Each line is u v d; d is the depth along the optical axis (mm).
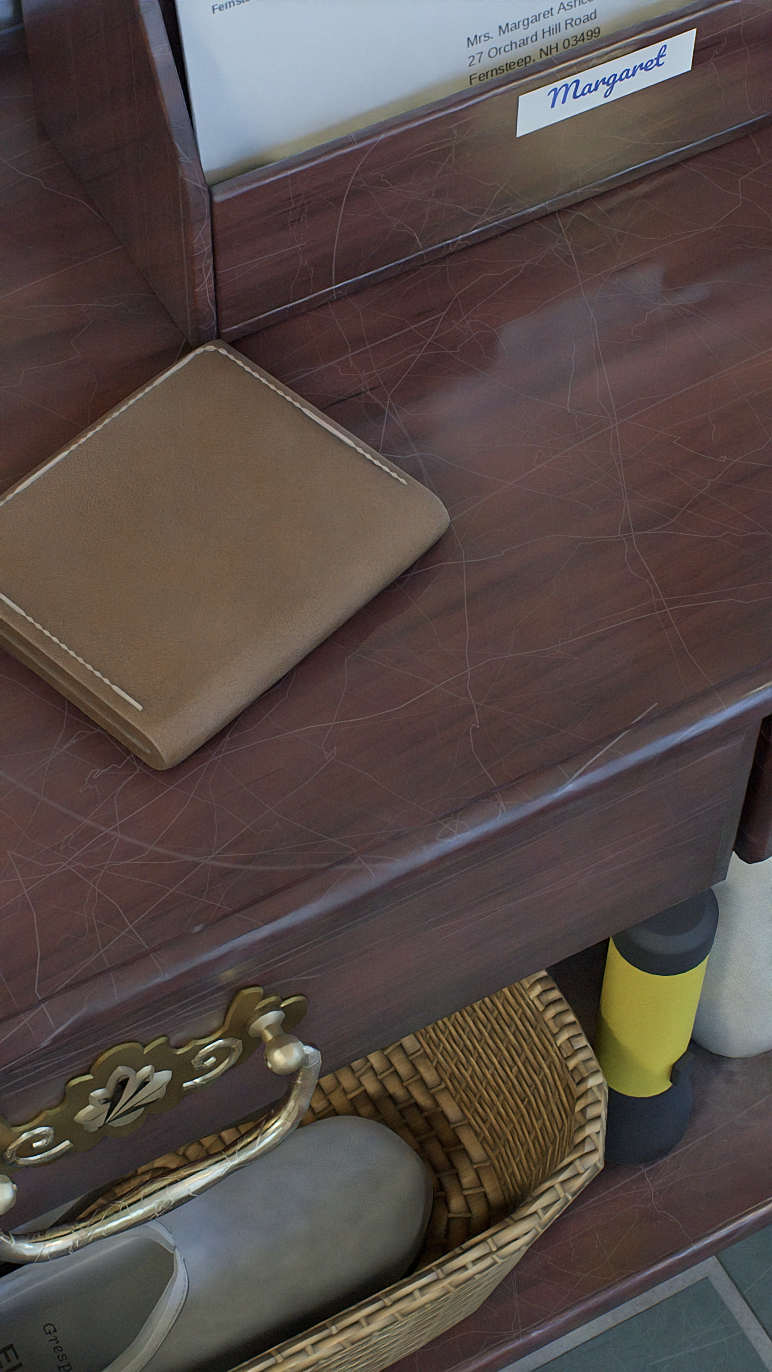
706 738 744
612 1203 1291
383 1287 1235
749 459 787
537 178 822
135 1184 1287
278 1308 1205
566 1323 1264
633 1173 1300
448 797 720
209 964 698
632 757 734
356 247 803
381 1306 1126
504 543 768
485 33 798
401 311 817
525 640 749
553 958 862
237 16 752
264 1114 1305
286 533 747
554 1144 1220
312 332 812
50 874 705
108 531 746
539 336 812
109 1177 819
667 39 803
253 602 733
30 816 715
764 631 752
